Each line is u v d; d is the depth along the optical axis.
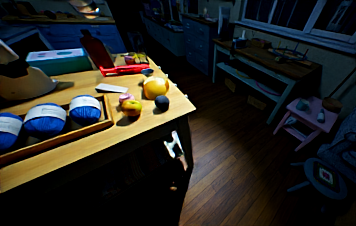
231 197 0.948
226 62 1.997
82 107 0.397
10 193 0.293
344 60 1.255
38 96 0.508
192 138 1.309
